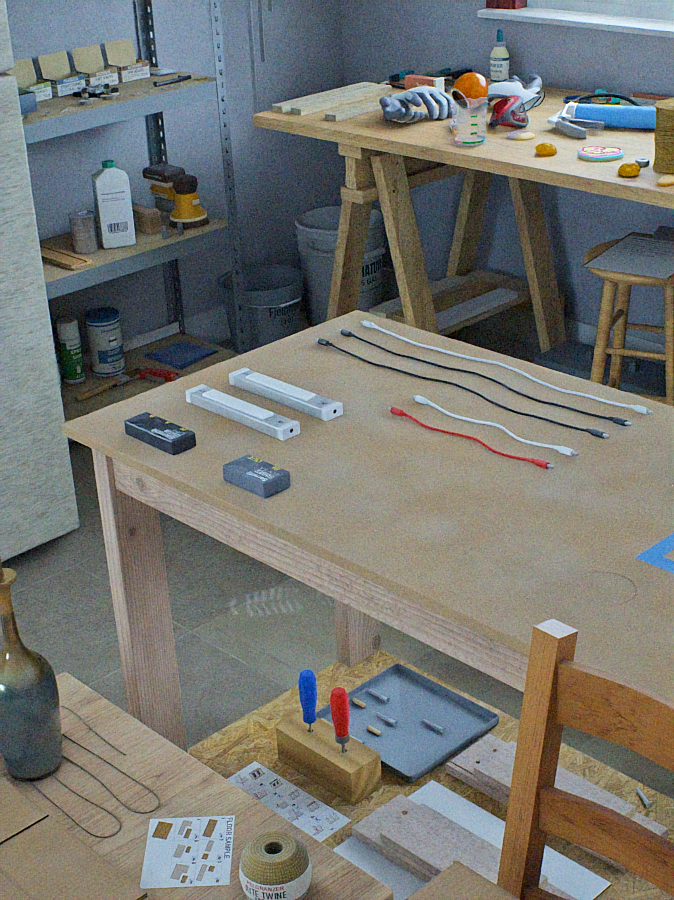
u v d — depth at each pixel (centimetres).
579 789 238.5
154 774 212.0
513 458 204.4
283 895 182.3
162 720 247.6
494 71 431.5
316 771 247.8
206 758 256.9
